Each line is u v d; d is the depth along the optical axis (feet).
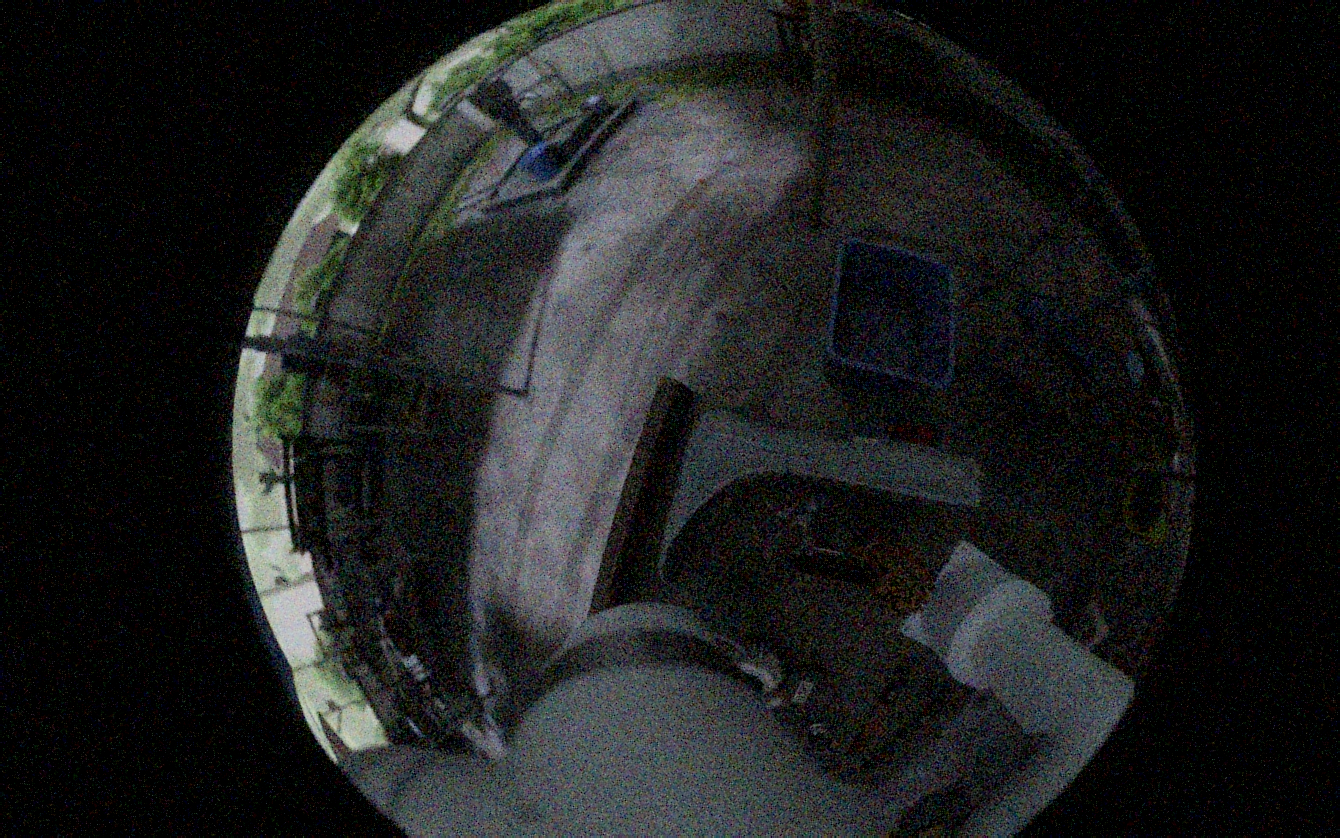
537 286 4.352
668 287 3.743
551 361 4.221
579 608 4.165
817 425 3.323
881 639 0.854
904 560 0.557
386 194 3.563
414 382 4.129
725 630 0.667
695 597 0.904
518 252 4.550
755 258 3.452
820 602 0.910
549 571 4.291
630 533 0.928
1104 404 1.605
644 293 3.830
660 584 1.045
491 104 1.995
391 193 3.769
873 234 3.051
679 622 0.347
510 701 4.918
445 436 5.042
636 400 3.858
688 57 3.157
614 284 3.950
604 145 4.129
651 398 3.806
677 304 3.713
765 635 0.955
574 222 4.195
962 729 2.619
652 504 1.037
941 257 2.820
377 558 6.785
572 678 0.169
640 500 0.912
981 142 2.099
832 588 0.901
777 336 3.414
